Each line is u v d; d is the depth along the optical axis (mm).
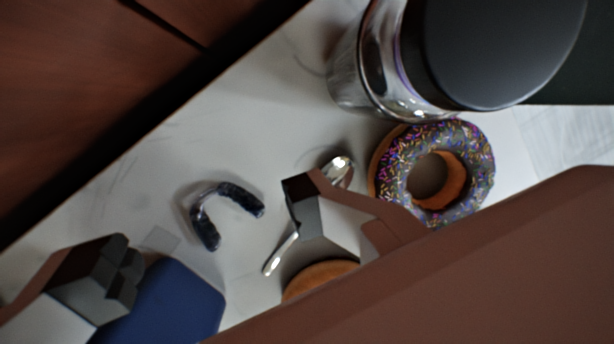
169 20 119
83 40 93
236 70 158
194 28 141
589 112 1122
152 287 160
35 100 104
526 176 211
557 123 1120
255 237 198
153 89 174
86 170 230
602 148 1193
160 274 171
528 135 1121
